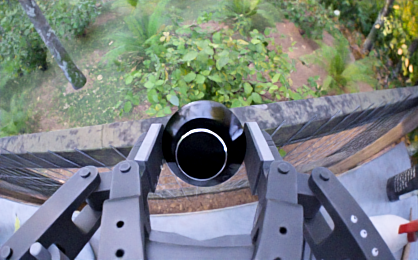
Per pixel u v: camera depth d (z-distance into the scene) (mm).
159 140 100
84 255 262
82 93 1731
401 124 190
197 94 812
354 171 226
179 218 288
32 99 1929
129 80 1085
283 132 198
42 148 228
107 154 229
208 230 267
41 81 2061
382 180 180
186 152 84
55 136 234
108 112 1534
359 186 206
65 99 1752
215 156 80
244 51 1074
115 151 220
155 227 288
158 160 97
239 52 1146
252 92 843
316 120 176
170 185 1139
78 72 1678
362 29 1777
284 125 183
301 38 1535
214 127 91
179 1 2287
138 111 1472
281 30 1645
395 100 139
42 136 239
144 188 78
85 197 65
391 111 171
